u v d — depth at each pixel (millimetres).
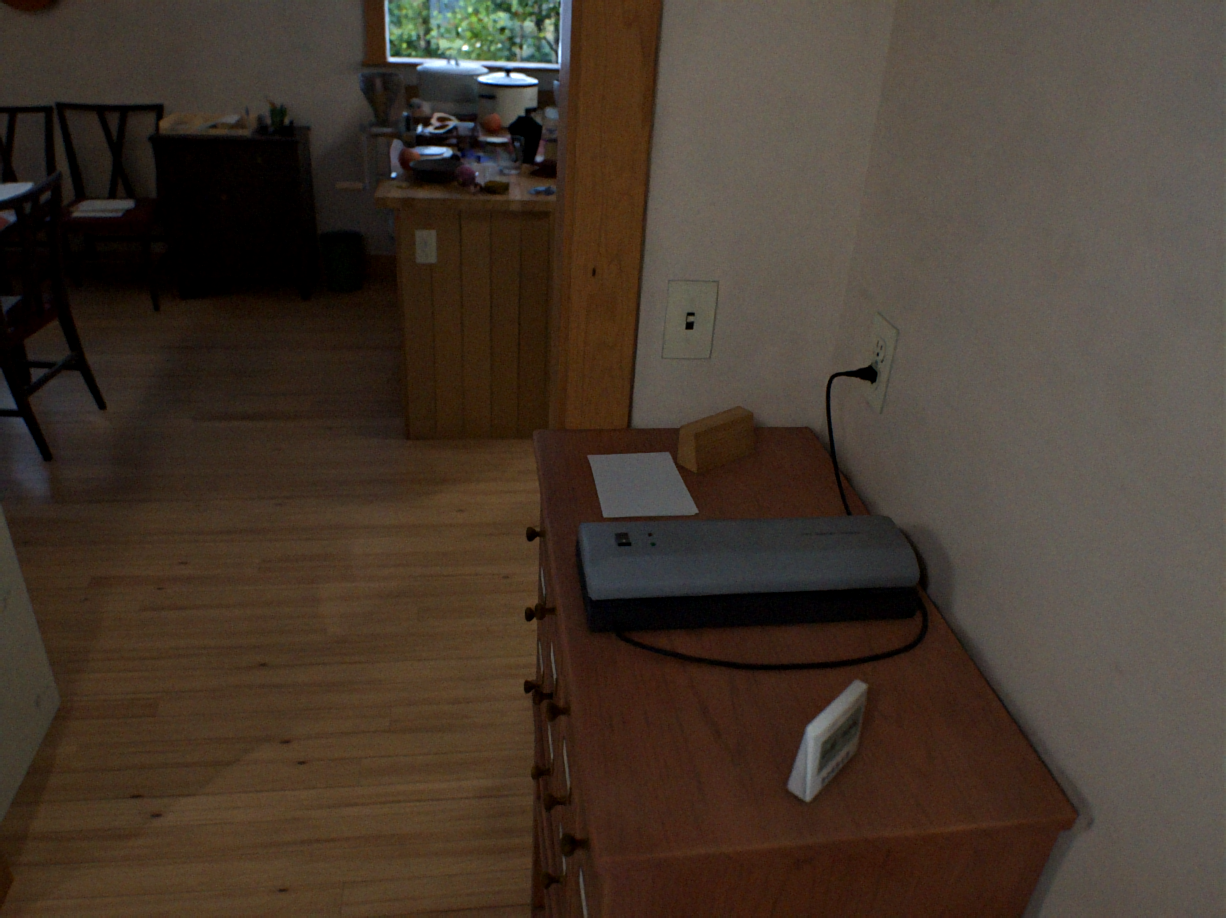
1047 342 852
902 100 1126
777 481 1243
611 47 1099
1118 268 754
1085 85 787
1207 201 657
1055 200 834
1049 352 849
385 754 2166
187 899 1802
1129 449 746
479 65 4484
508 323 3339
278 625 2540
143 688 2296
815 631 971
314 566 2786
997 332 934
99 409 3570
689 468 1254
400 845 1950
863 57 1161
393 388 3898
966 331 993
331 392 3830
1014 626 912
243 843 1925
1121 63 742
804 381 1375
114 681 2310
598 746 814
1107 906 774
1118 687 761
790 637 960
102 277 4848
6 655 1967
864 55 1160
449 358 3371
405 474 3290
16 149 4528
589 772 787
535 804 1632
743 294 1295
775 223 1251
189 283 4875
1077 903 814
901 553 988
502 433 3549
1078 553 812
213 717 2229
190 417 3564
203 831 1944
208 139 4280
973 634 988
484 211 3134
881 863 784
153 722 2200
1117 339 757
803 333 1337
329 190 4850
